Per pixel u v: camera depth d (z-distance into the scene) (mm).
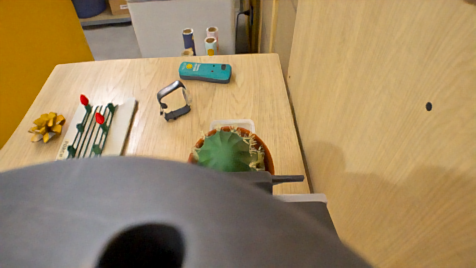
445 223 184
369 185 298
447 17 178
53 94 678
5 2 1119
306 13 517
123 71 727
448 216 181
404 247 231
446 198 182
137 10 1228
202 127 594
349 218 354
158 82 695
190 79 695
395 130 245
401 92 232
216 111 625
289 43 783
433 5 188
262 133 580
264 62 740
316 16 458
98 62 758
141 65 742
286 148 553
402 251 234
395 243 245
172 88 559
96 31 2621
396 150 244
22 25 1176
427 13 194
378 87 272
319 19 444
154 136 581
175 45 1366
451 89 175
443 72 181
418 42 205
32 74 1280
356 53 317
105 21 2580
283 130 584
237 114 617
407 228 227
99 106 628
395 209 246
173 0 1204
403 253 232
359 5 301
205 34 1329
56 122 585
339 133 379
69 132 579
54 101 660
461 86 168
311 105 507
